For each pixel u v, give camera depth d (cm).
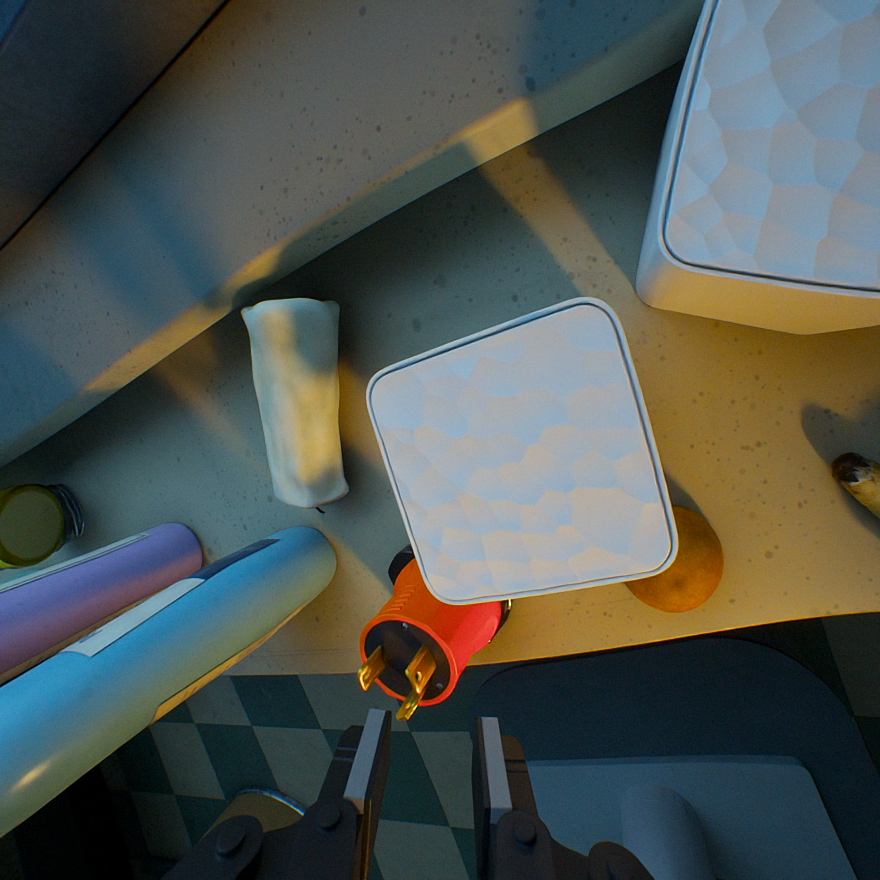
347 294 25.1
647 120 18.3
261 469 29.5
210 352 29.7
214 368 29.8
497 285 22.0
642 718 48.8
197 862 7.3
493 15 14.3
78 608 24.1
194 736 135.7
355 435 26.3
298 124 17.8
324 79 17.0
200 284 21.1
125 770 156.8
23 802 12.7
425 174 17.3
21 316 27.9
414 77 15.7
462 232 22.2
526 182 20.6
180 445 32.4
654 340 19.7
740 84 10.1
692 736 46.9
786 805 43.4
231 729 127.1
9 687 14.1
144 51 19.2
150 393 32.9
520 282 21.5
